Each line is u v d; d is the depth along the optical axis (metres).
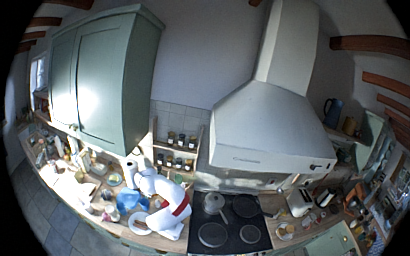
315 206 0.960
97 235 0.720
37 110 0.472
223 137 0.375
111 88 0.428
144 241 0.499
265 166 0.402
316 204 0.976
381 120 0.565
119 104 0.457
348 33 0.386
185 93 0.770
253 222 0.815
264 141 0.394
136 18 0.337
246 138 0.387
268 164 0.399
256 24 0.610
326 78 0.728
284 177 1.061
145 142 0.879
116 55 0.378
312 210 0.912
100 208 0.556
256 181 1.055
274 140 0.403
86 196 0.554
